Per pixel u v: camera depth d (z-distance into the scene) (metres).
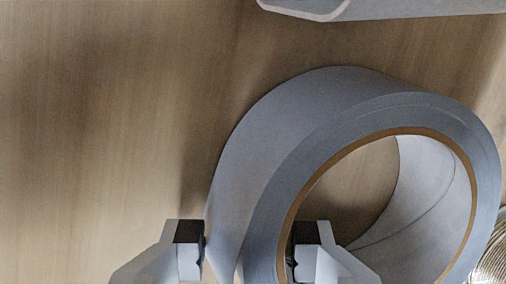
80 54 0.147
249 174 0.148
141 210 0.174
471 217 0.171
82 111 0.154
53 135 0.153
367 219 0.216
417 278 0.183
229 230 0.151
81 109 0.153
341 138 0.138
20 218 0.160
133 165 0.167
